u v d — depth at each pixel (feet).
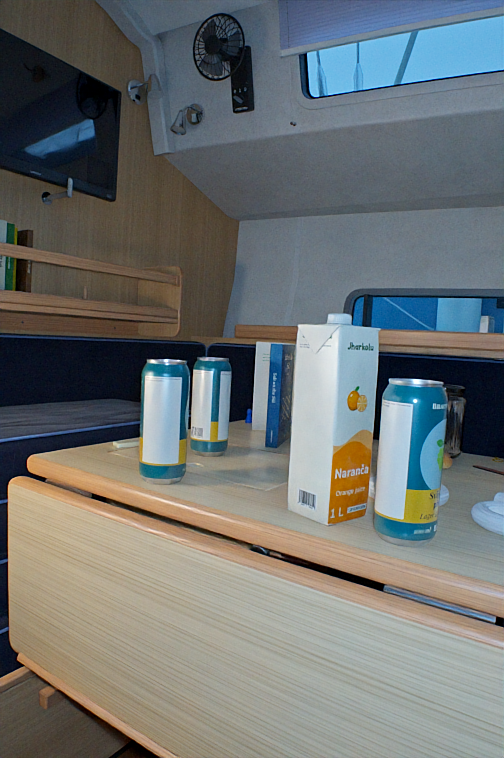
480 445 4.713
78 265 4.347
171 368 2.251
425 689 1.441
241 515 1.947
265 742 1.760
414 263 6.068
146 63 5.430
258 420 3.880
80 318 5.094
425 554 1.647
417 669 1.453
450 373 4.862
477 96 4.143
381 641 1.513
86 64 4.908
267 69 4.949
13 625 2.642
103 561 2.209
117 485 2.290
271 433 3.240
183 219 6.265
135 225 5.638
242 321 7.007
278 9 4.720
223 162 5.768
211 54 4.616
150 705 2.080
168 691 2.018
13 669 2.816
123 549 2.134
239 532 1.913
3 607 2.871
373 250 6.306
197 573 1.910
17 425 3.152
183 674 1.968
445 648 1.407
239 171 5.875
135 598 2.104
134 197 5.588
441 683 1.415
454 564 1.575
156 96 5.315
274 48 4.852
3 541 2.857
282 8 4.646
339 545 1.705
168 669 2.013
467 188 5.215
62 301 4.227
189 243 6.394
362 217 6.382
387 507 1.709
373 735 1.533
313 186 5.840
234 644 1.823
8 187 4.386
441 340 4.811
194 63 5.308
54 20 4.567
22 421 3.280
